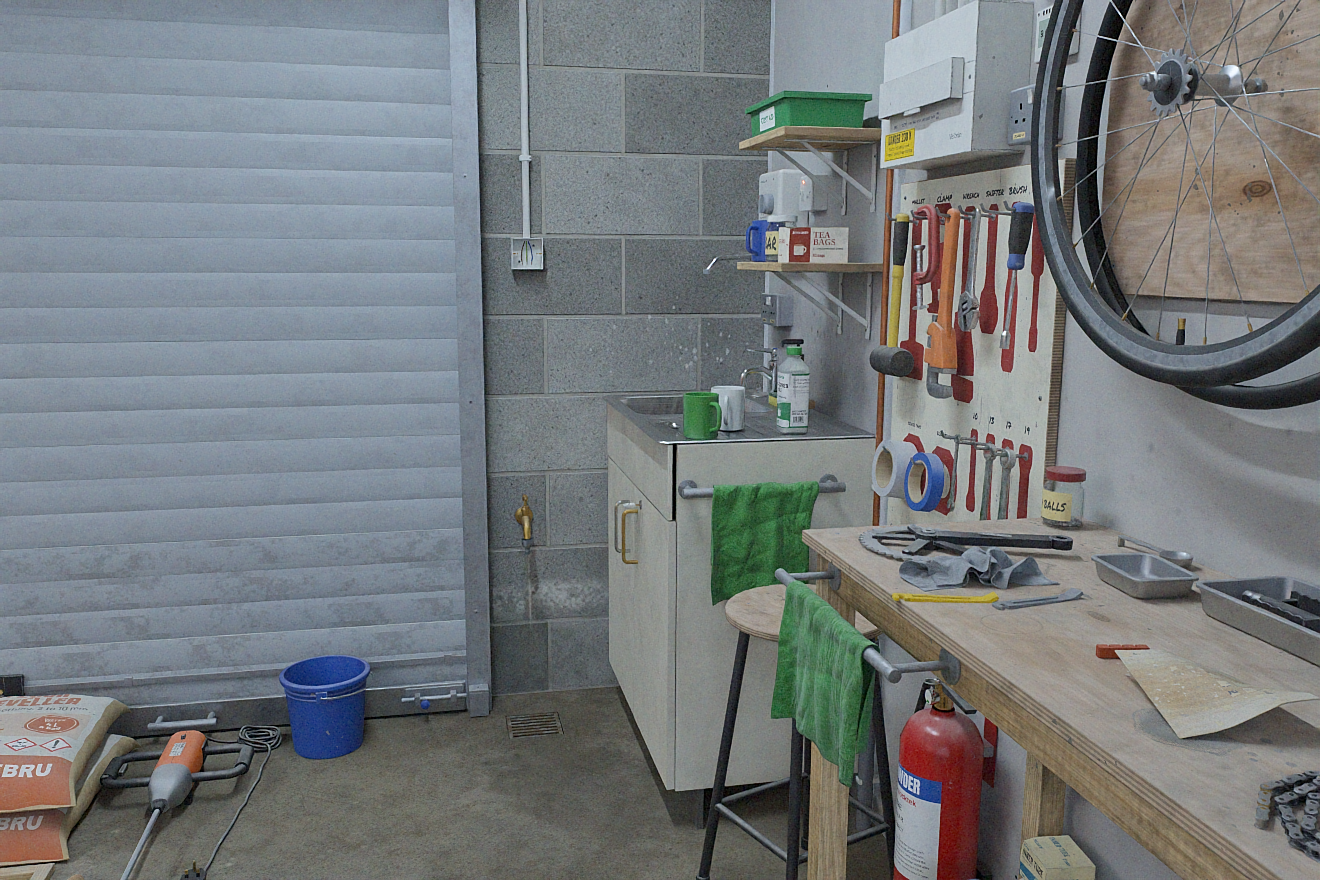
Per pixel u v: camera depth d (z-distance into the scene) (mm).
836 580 1467
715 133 3016
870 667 1223
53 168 2647
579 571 3149
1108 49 1478
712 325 3109
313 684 2893
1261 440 1269
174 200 2718
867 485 2369
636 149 2977
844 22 2477
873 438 2354
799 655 1385
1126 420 1515
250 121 2730
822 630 1291
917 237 2097
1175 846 808
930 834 1852
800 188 2676
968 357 1913
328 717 2730
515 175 2920
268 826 2432
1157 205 1413
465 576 2979
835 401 2607
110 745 2660
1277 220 1214
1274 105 1213
